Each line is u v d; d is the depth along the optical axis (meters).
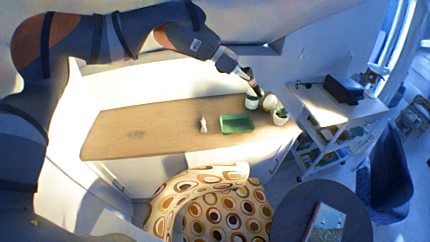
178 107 0.925
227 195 0.865
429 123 1.371
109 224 0.417
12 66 0.222
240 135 0.772
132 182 0.926
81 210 0.537
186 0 0.333
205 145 0.724
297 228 0.597
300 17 0.514
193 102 0.963
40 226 0.103
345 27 0.788
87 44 0.236
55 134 0.460
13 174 0.103
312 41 0.853
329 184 0.757
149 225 0.474
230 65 0.438
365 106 0.842
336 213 0.589
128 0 0.312
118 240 0.330
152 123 0.821
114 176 0.843
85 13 0.292
